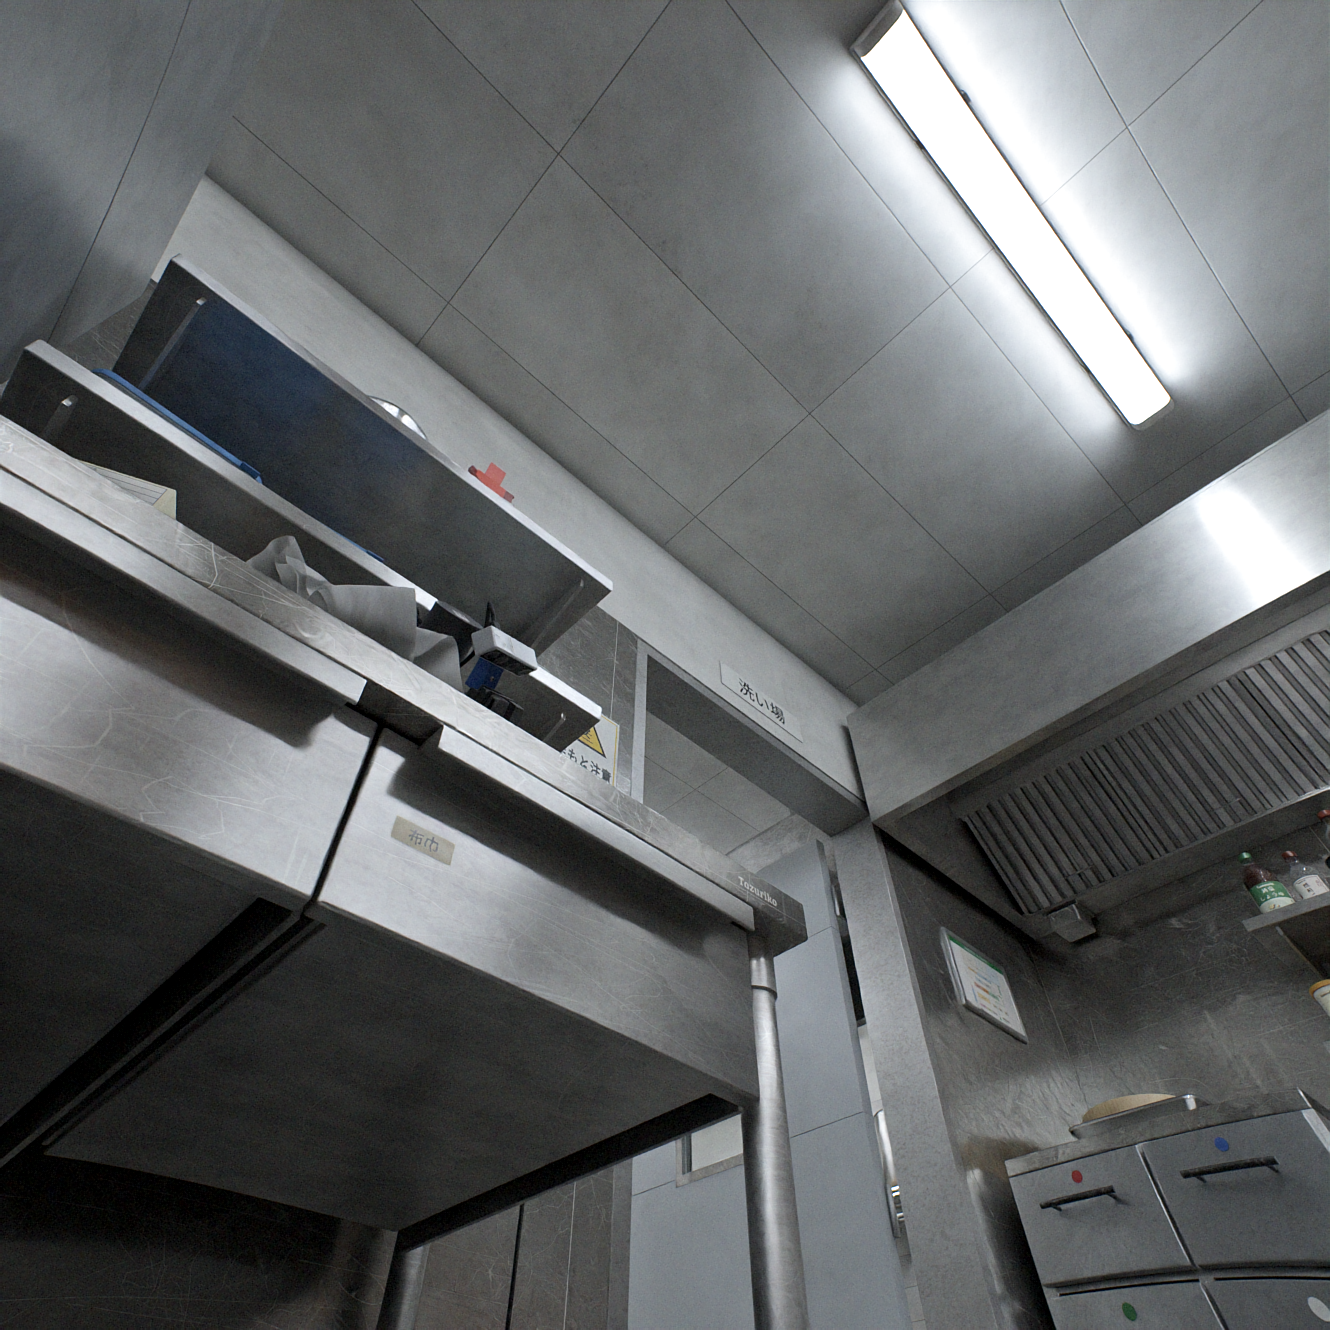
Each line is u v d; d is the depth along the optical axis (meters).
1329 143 1.968
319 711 0.579
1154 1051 2.467
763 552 2.657
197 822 0.477
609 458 2.453
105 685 0.485
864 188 2.004
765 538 2.624
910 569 2.695
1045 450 2.428
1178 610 2.139
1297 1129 1.620
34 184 0.947
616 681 2.009
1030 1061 2.418
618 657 2.079
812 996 2.377
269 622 0.557
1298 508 2.053
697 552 2.660
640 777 1.849
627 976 0.642
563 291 2.159
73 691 0.470
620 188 2.009
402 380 2.106
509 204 2.034
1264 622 2.542
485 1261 1.051
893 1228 1.912
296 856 0.507
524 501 2.194
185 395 1.377
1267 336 2.221
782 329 2.213
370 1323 0.936
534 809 0.662
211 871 0.480
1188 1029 2.435
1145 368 2.217
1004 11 1.800
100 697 0.479
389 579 1.176
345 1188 0.826
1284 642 2.488
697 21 1.808
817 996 2.365
